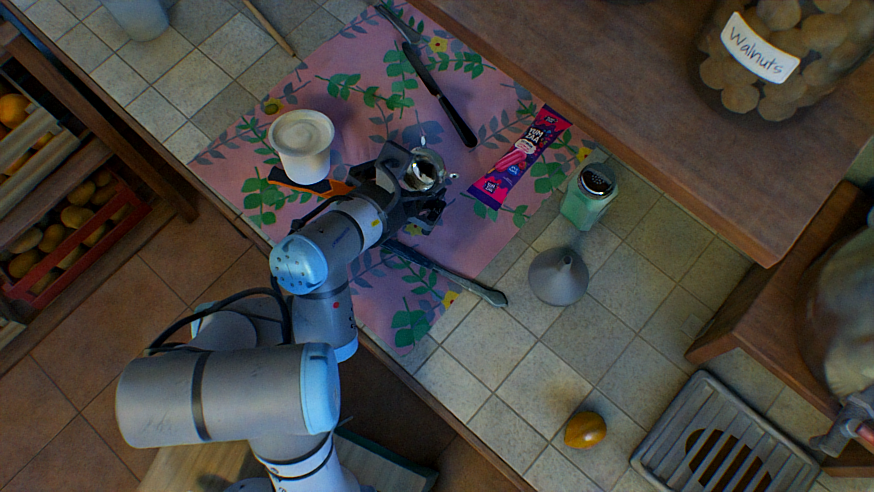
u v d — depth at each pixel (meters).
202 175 1.001
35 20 1.106
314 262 0.664
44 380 1.771
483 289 0.929
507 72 0.593
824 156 0.538
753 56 0.472
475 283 0.932
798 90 0.487
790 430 0.866
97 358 1.791
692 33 0.565
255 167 1.005
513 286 0.937
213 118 1.036
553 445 0.863
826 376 0.651
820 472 0.847
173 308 1.837
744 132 0.546
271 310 0.720
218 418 0.500
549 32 0.582
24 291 1.625
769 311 0.702
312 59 1.070
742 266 0.944
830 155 0.538
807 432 0.864
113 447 1.710
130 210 1.778
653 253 0.952
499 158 1.005
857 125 0.547
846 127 0.547
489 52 0.589
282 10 1.105
